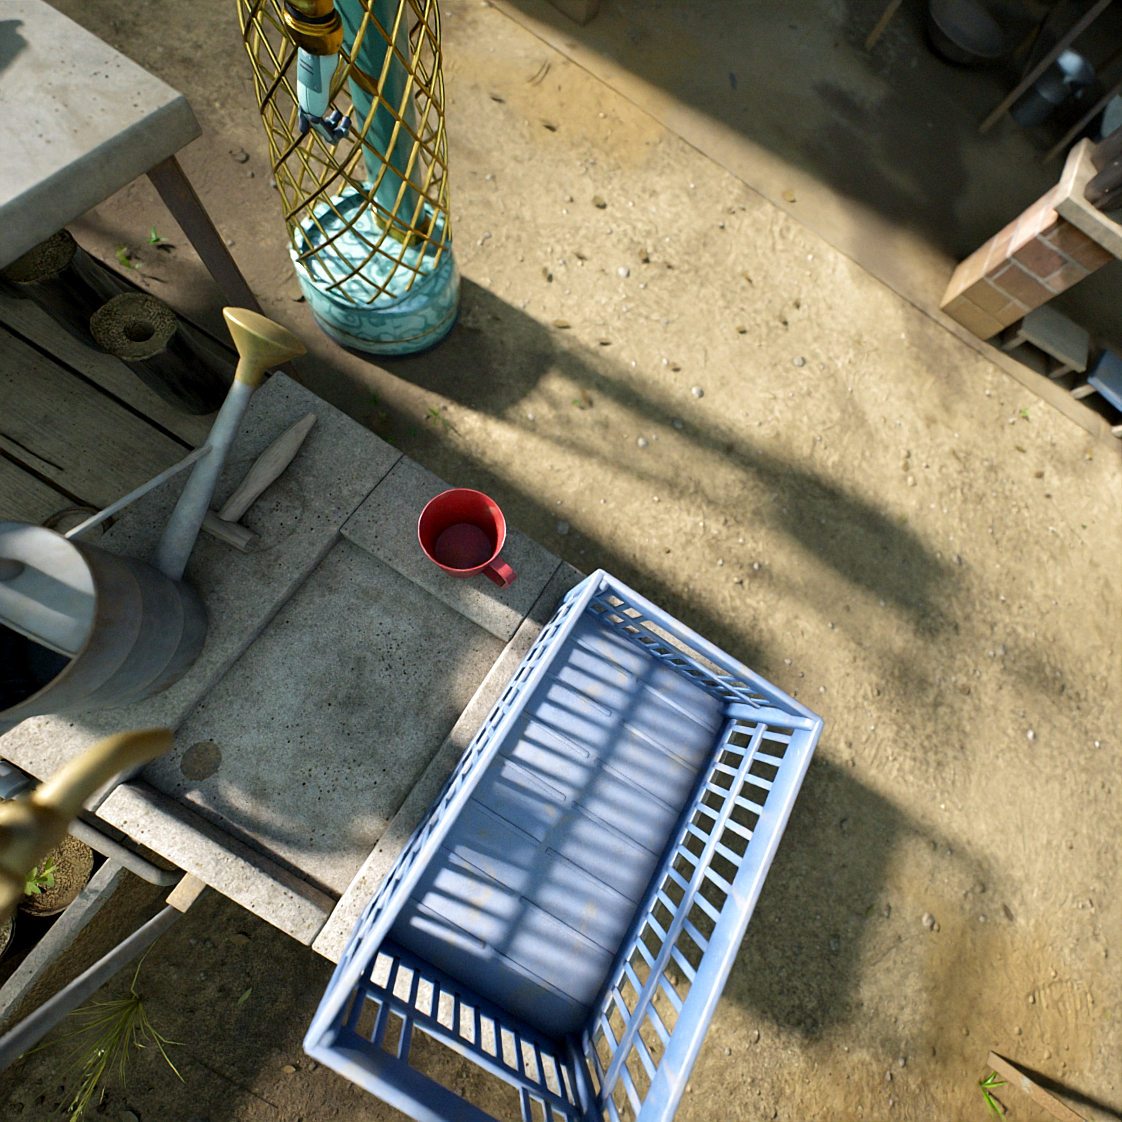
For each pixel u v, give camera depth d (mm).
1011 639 1493
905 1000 1154
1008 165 2160
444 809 508
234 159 1344
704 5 1979
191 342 837
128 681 530
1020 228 1601
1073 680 1508
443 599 726
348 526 720
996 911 1261
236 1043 887
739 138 1811
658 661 761
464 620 759
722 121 1816
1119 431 1818
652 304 1529
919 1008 1157
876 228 1848
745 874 521
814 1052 1084
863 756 1291
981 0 2511
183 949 902
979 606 1500
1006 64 2388
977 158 2121
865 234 1825
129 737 272
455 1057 951
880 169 1949
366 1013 936
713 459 1429
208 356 902
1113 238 1377
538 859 656
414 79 812
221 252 661
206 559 669
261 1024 901
